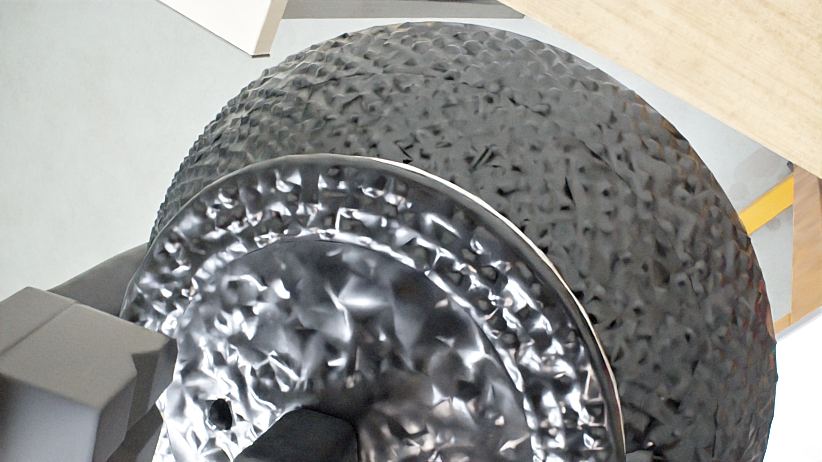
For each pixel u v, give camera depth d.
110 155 1.824
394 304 0.097
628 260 0.100
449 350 0.095
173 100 1.693
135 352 0.063
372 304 0.098
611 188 0.102
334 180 0.097
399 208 0.095
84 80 1.802
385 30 0.124
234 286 0.105
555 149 0.103
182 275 0.108
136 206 1.827
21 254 2.081
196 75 1.647
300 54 0.129
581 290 0.097
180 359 0.110
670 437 0.101
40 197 1.981
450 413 0.097
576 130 0.106
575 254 0.099
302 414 0.099
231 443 0.109
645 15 0.390
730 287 0.106
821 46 0.358
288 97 0.118
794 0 0.358
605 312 0.098
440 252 0.093
